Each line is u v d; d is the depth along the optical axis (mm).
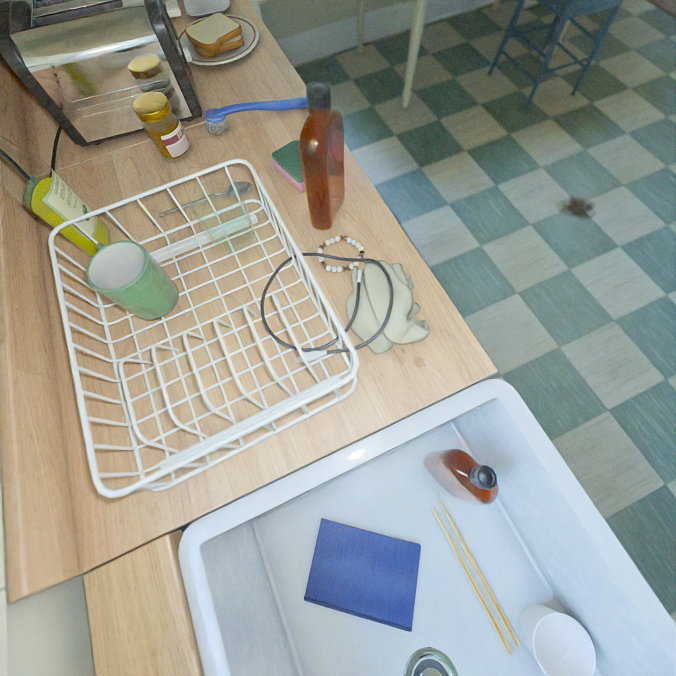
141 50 572
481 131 1956
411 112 2042
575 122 1956
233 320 525
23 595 333
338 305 528
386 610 558
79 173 663
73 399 485
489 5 2460
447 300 525
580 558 446
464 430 644
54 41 539
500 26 2353
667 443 1270
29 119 733
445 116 2017
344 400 470
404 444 667
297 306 530
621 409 1324
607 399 1341
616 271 1565
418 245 1662
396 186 1817
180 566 409
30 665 331
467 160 1871
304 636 558
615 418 1312
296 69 2249
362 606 562
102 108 628
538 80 1863
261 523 624
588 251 1613
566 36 2280
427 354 492
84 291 556
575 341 1440
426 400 466
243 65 780
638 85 2060
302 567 595
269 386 482
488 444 570
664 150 1846
